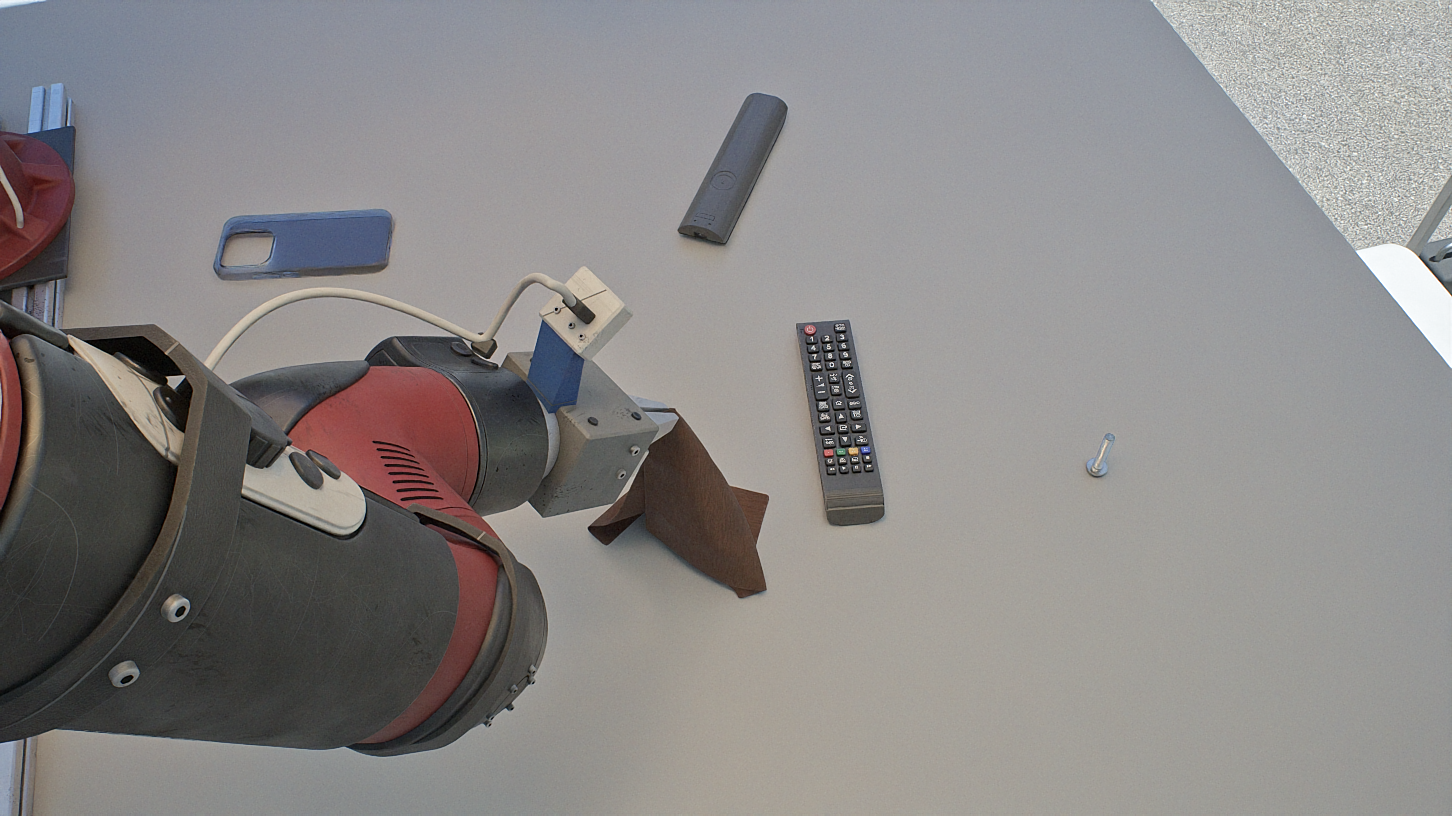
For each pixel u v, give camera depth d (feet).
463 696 1.408
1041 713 2.727
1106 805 2.603
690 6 4.306
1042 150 3.840
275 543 1.036
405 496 1.638
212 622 0.977
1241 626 2.851
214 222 3.681
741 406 3.248
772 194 3.733
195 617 0.958
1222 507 3.046
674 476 2.716
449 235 3.640
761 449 3.164
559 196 3.736
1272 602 2.887
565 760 2.672
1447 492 3.067
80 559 0.842
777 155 3.838
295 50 4.176
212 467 0.951
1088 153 3.830
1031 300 3.464
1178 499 3.061
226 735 1.131
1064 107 3.963
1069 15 4.255
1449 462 3.121
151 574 0.891
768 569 2.952
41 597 0.825
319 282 3.530
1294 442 3.162
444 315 3.450
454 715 1.426
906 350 3.358
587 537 3.010
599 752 2.682
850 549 2.983
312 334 3.412
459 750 2.688
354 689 1.199
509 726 2.720
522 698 2.759
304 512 1.086
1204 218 3.653
